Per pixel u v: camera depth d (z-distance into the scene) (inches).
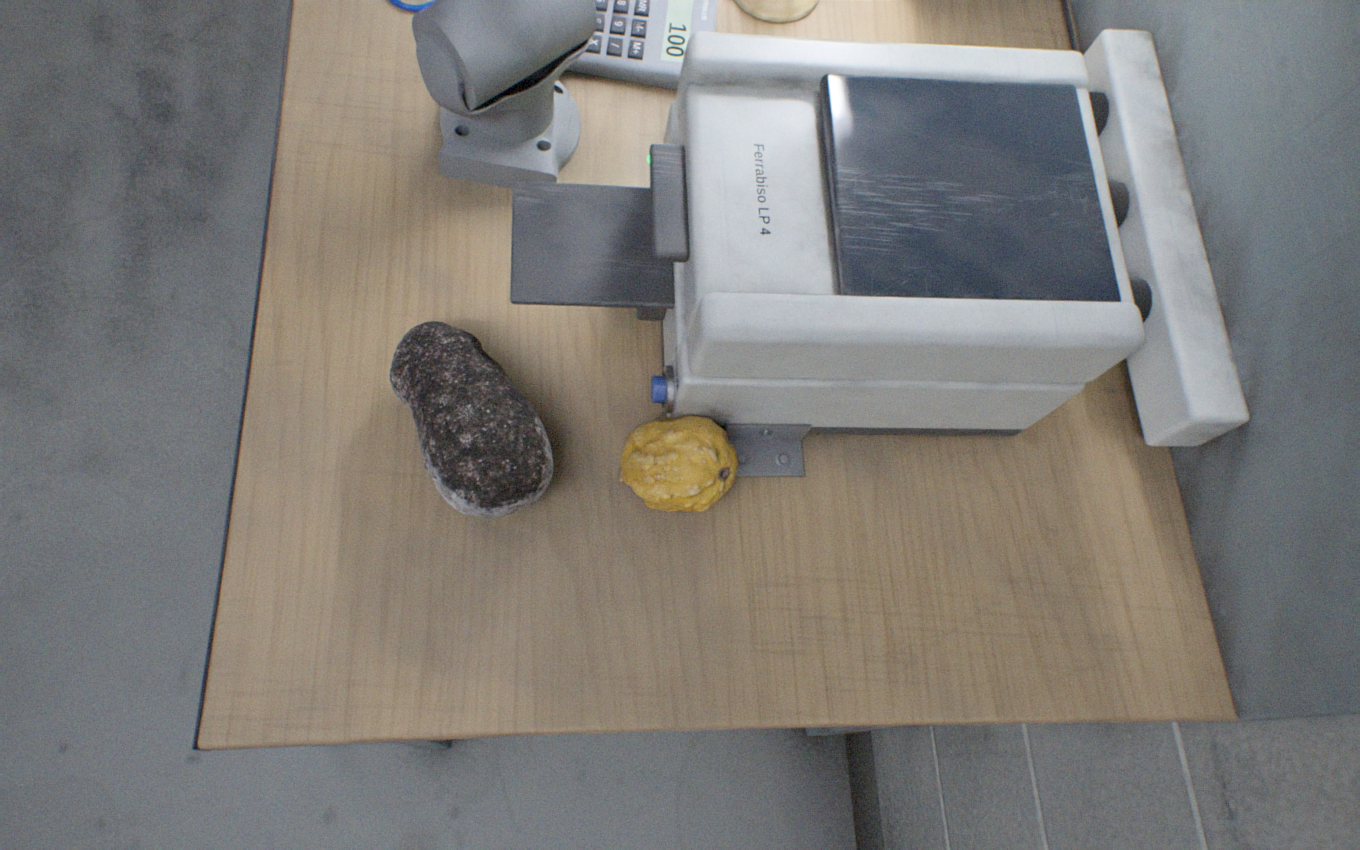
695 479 23.29
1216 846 27.36
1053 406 24.76
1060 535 26.46
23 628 55.70
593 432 25.78
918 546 25.81
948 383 23.25
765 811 57.16
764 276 21.35
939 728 45.43
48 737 53.93
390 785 55.10
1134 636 25.70
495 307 26.73
